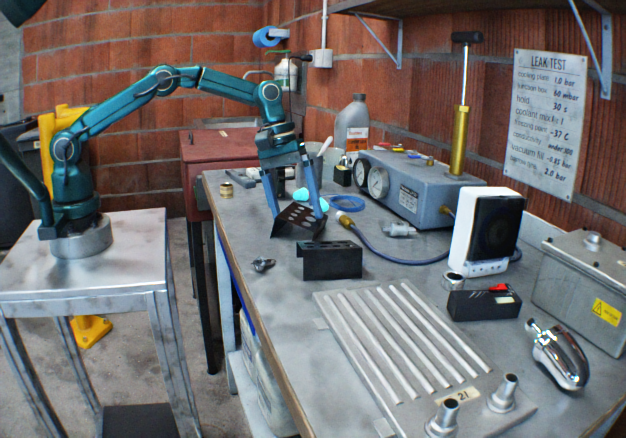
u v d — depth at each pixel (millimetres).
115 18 2443
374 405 354
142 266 653
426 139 1124
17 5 240
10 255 635
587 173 607
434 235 768
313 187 718
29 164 2056
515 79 749
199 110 2957
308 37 1937
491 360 394
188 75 643
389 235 760
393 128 1285
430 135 1099
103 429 911
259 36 2196
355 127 1138
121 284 589
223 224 780
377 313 489
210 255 2191
